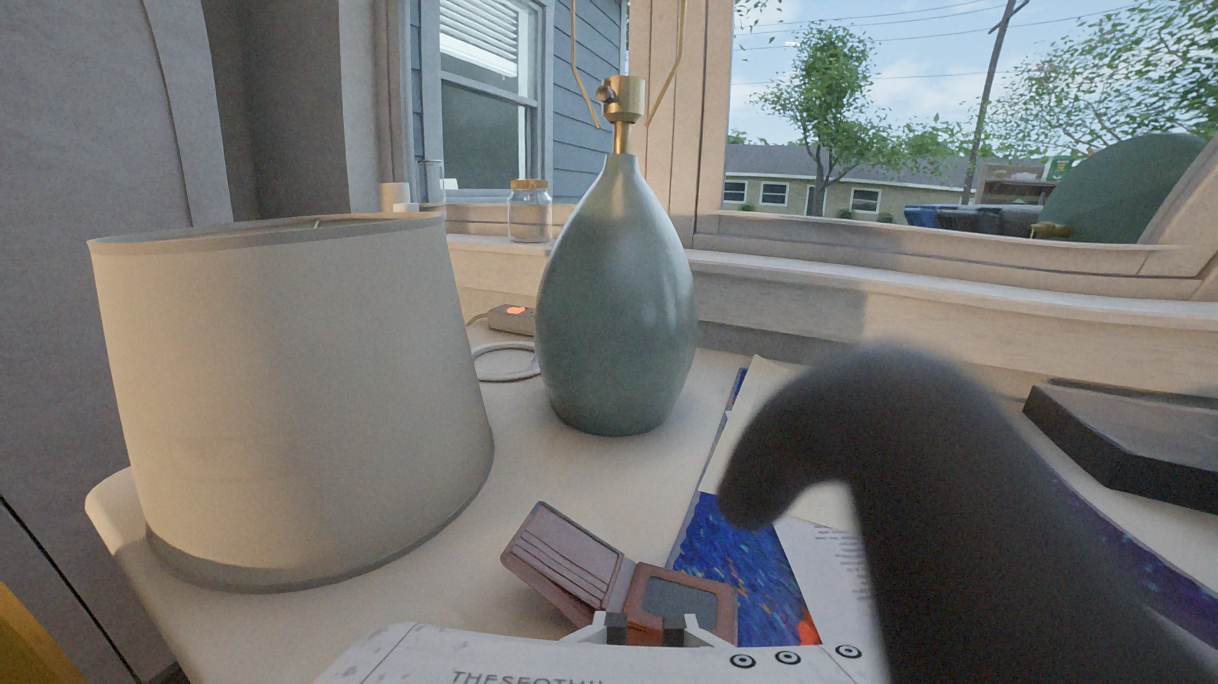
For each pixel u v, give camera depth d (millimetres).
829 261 605
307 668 167
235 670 162
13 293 447
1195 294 419
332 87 860
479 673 109
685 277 353
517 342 590
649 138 678
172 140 557
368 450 223
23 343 455
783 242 630
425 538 253
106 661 567
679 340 348
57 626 520
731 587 216
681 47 308
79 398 506
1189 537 244
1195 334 362
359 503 222
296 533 204
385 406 230
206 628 179
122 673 585
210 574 199
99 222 499
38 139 446
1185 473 264
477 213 892
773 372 515
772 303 563
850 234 586
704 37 592
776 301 560
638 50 646
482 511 285
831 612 198
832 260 603
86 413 514
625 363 336
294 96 935
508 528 270
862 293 505
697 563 241
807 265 569
